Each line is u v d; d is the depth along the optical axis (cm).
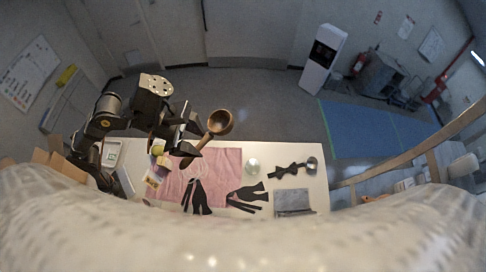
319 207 55.2
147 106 23.6
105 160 65.7
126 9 112.4
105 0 86.5
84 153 24.5
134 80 218.9
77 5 68.0
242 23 151.2
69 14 70.9
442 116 166.0
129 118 23.2
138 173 63.2
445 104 140.7
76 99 129.4
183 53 198.2
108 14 107.9
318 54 152.9
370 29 117.2
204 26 150.5
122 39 154.0
